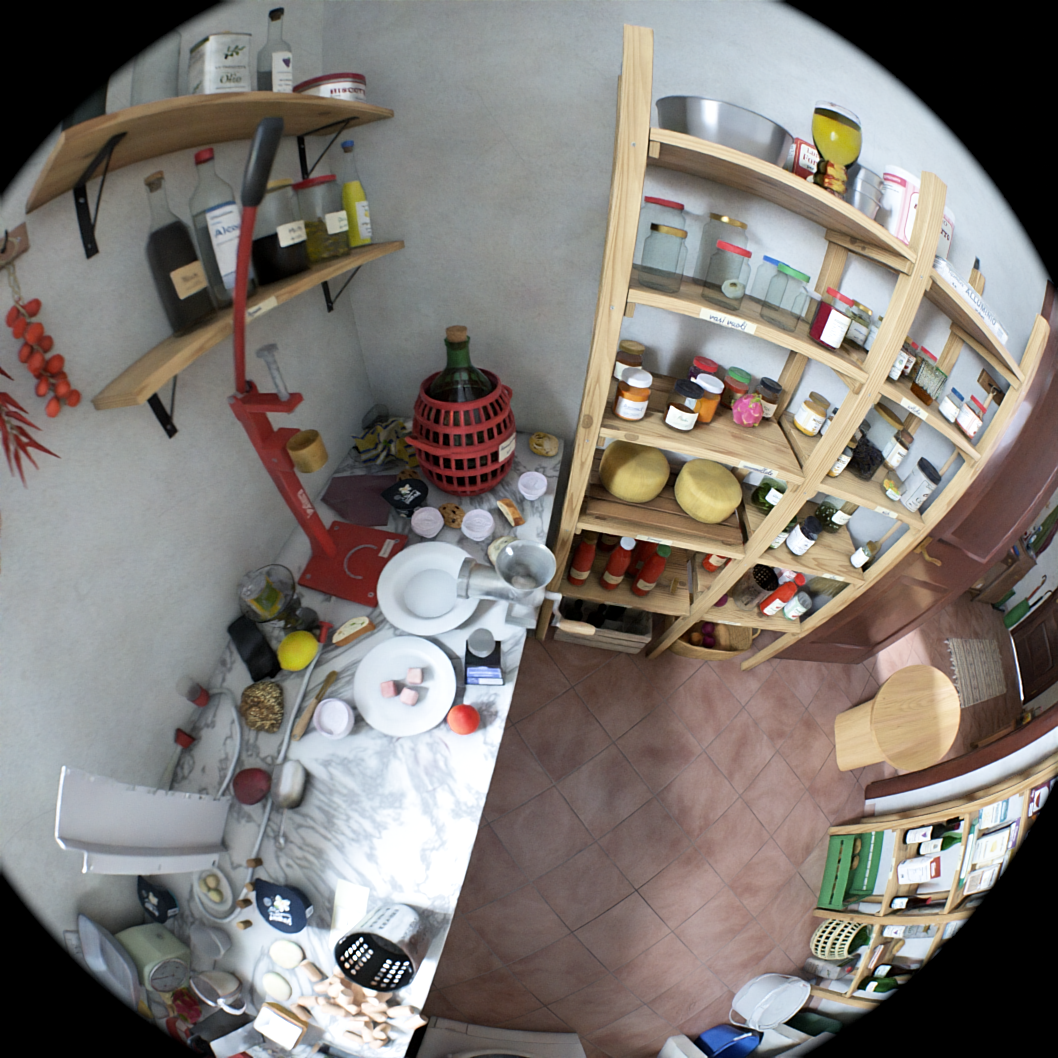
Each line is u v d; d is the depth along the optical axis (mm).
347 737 570
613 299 471
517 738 1327
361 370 1022
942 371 402
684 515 903
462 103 390
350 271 779
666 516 896
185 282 293
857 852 701
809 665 1426
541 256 685
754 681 1415
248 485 686
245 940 253
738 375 685
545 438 1022
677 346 775
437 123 436
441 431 757
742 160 231
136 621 421
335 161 511
